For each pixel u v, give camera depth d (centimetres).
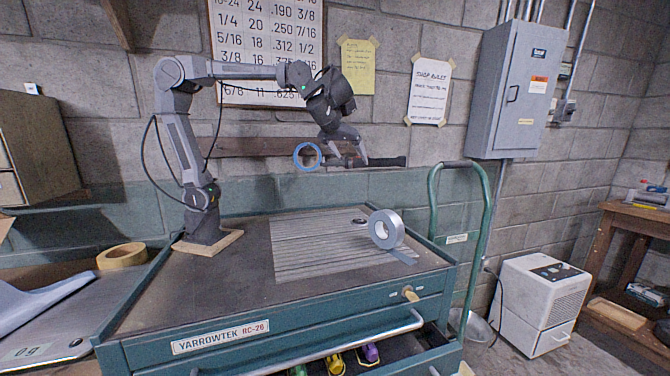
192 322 33.8
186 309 36.1
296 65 45.5
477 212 121.6
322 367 46.6
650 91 137.5
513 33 84.7
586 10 108.0
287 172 84.1
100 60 60.5
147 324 33.2
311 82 46.6
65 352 37.8
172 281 42.8
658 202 107.2
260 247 55.7
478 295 141.7
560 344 124.4
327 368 46.4
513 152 101.3
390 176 98.5
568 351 126.3
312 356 37.4
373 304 44.0
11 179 48.5
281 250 54.1
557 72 96.8
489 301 147.3
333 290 40.6
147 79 64.6
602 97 128.6
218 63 45.7
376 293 43.5
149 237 75.9
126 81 63.3
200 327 34.1
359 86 83.0
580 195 147.7
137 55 62.5
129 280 56.1
